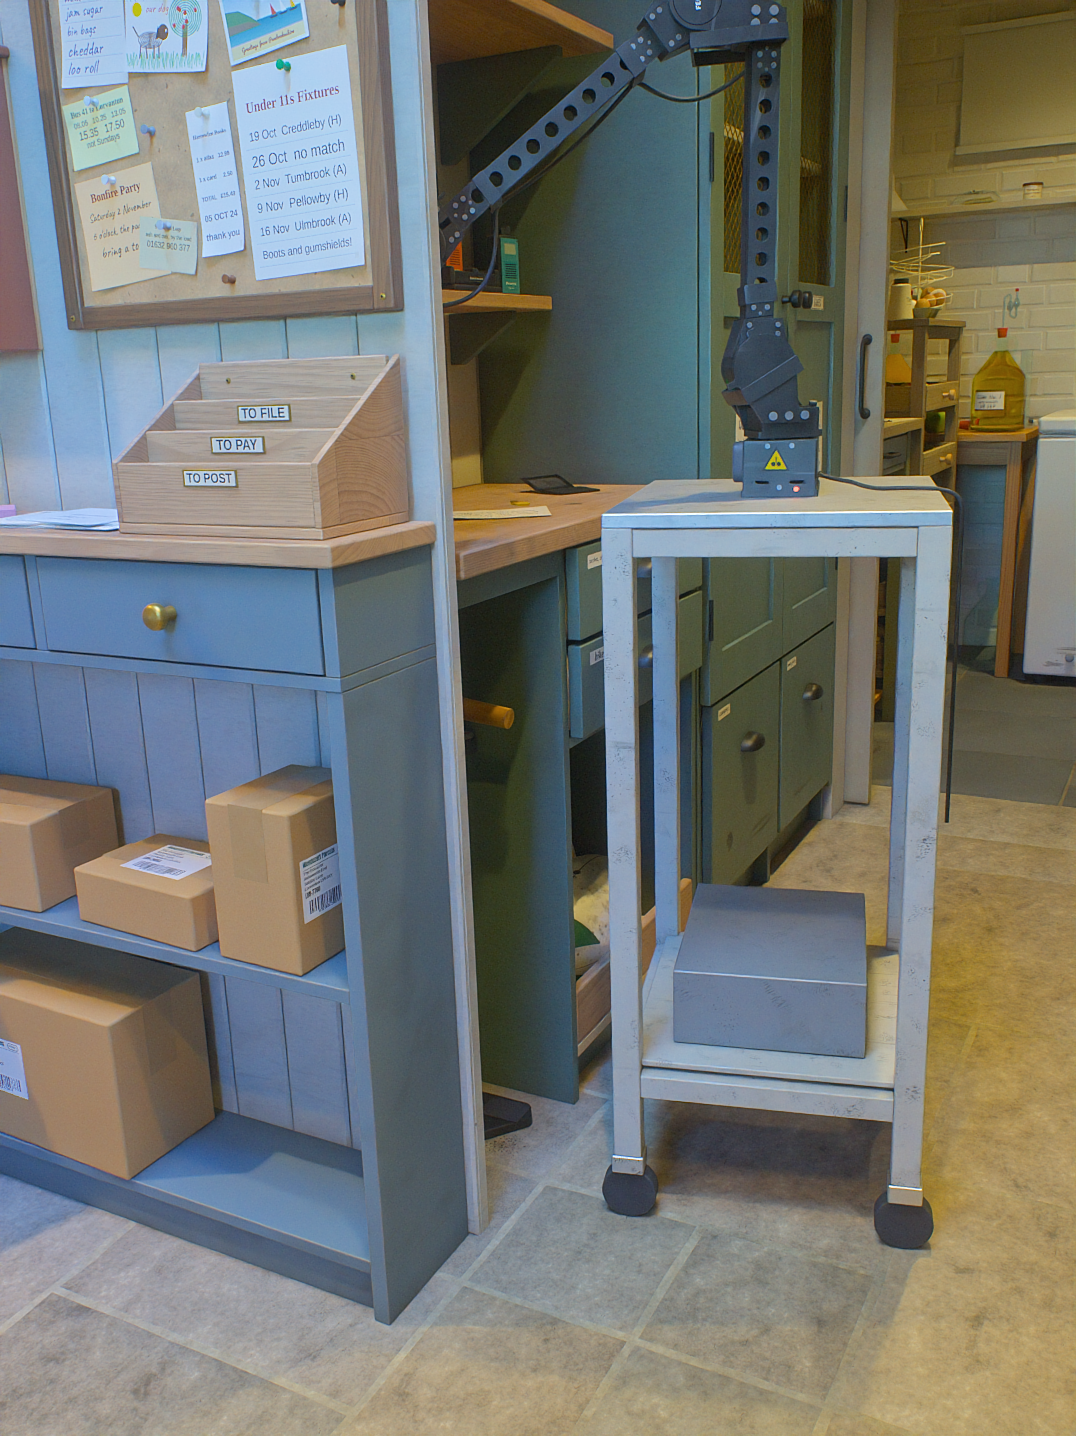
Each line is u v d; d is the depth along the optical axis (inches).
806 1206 65.65
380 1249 57.52
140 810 68.13
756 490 60.35
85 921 62.76
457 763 58.18
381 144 51.10
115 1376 56.14
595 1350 56.58
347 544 49.70
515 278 84.24
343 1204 62.23
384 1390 54.80
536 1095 76.59
